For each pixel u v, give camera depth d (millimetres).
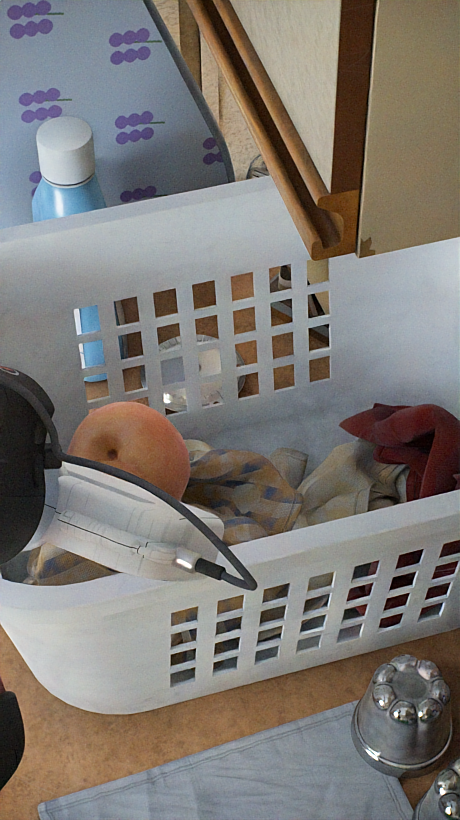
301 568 1039
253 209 1226
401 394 1382
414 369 1362
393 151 805
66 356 1263
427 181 829
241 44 910
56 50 1283
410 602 1150
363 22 738
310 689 1195
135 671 1106
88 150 1259
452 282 1296
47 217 1300
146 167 1417
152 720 1178
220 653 1131
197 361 1307
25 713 1183
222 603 1163
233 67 947
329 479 1269
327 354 1344
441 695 1110
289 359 1335
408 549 1065
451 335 1323
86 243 1200
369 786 1138
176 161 1422
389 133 795
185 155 1420
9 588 961
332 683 1199
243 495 1266
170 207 1205
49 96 1319
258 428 1371
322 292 1426
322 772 1146
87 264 1212
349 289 1306
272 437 1365
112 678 1107
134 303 1487
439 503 1004
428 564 1098
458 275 1289
